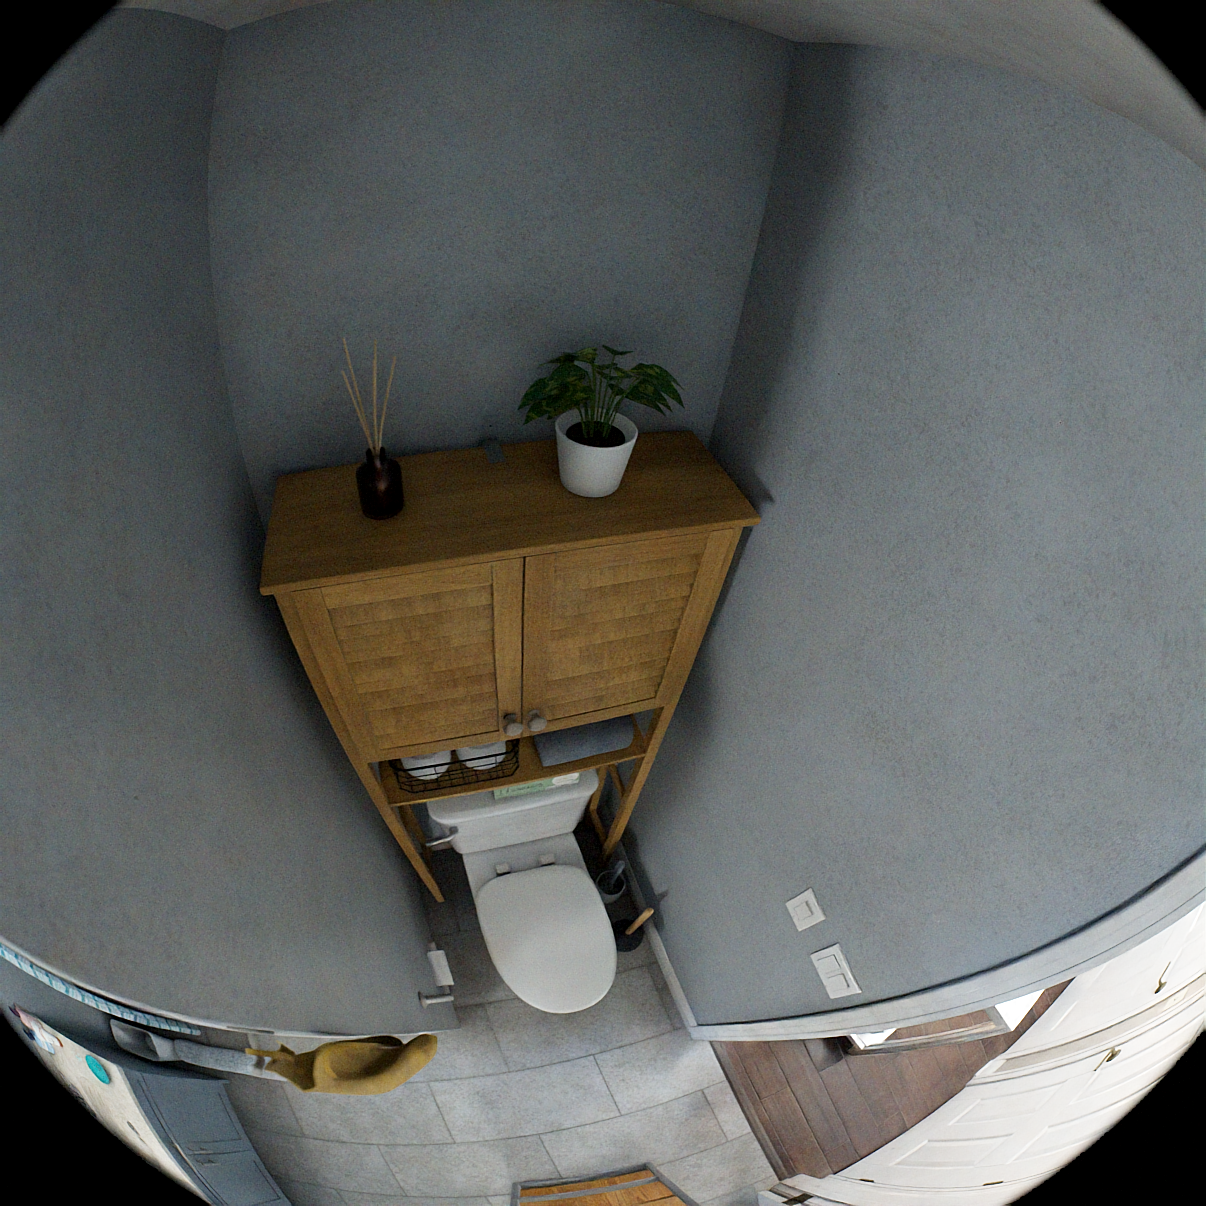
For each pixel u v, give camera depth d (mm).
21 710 160
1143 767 302
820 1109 1214
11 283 120
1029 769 449
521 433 887
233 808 468
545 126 552
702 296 808
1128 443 312
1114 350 300
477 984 1594
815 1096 1269
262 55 324
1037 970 362
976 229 403
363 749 911
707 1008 1374
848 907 755
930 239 467
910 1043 1101
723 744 1135
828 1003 790
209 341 549
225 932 332
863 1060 1374
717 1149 1106
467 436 857
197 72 253
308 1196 537
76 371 239
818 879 838
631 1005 1601
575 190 633
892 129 442
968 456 504
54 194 126
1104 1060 429
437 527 717
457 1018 1476
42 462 206
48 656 203
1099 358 320
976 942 484
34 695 178
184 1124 414
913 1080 1243
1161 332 241
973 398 481
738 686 1050
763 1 348
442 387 784
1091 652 377
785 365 774
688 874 1401
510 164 580
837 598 754
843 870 771
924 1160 658
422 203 581
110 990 127
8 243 96
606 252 714
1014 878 447
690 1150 1108
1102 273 281
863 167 513
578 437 765
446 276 667
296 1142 814
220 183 439
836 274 626
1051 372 378
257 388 668
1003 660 489
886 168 481
